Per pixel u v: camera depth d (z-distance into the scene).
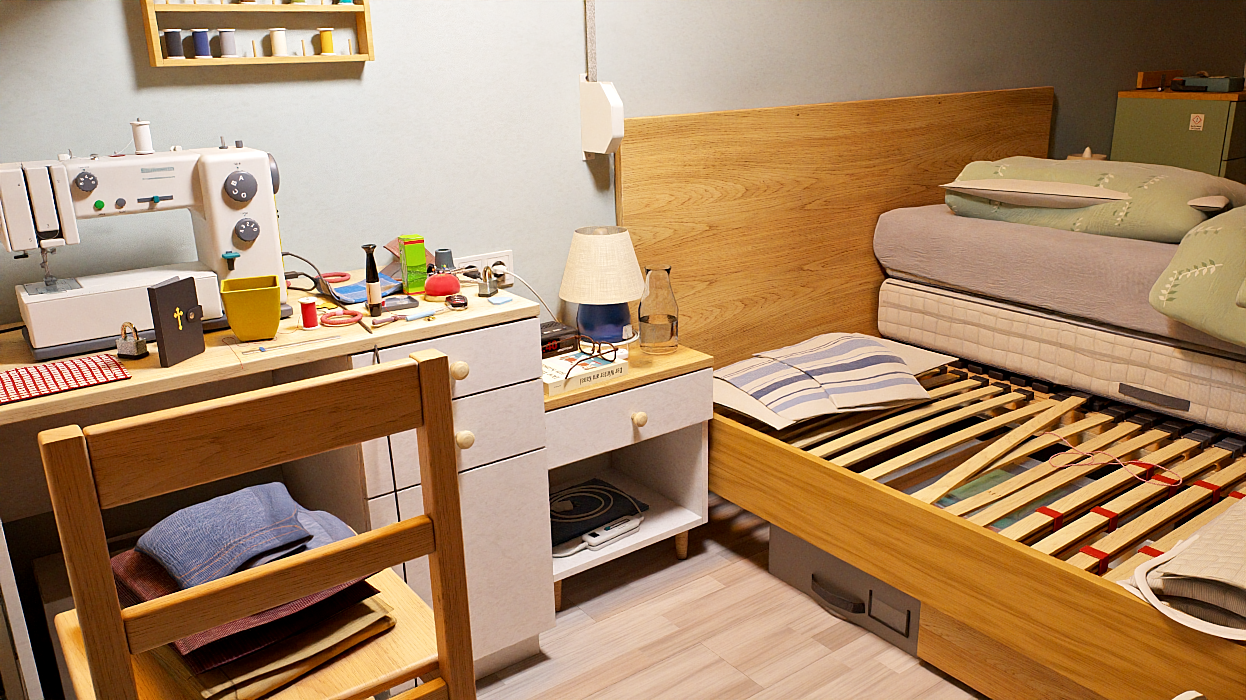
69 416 1.738
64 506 0.882
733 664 1.928
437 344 1.621
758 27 2.538
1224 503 1.925
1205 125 3.441
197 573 1.153
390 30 1.960
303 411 1.001
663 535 2.214
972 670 1.799
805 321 2.851
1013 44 3.213
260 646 1.138
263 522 1.210
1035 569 1.608
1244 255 2.084
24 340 1.570
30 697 1.383
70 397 1.307
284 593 1.035
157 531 1.229
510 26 2.115
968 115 3.091
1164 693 1.466
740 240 2.619
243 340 1.527
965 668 1.812
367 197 2.011
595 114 2.223
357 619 1.237
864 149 2.834
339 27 1.898
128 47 1.691
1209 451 2.178
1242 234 2.116
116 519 1.859
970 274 2.703
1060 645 1.597
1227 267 2.090
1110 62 3.593
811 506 2.020
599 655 1.966
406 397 1.068
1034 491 1.986
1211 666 1.399
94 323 1.483
